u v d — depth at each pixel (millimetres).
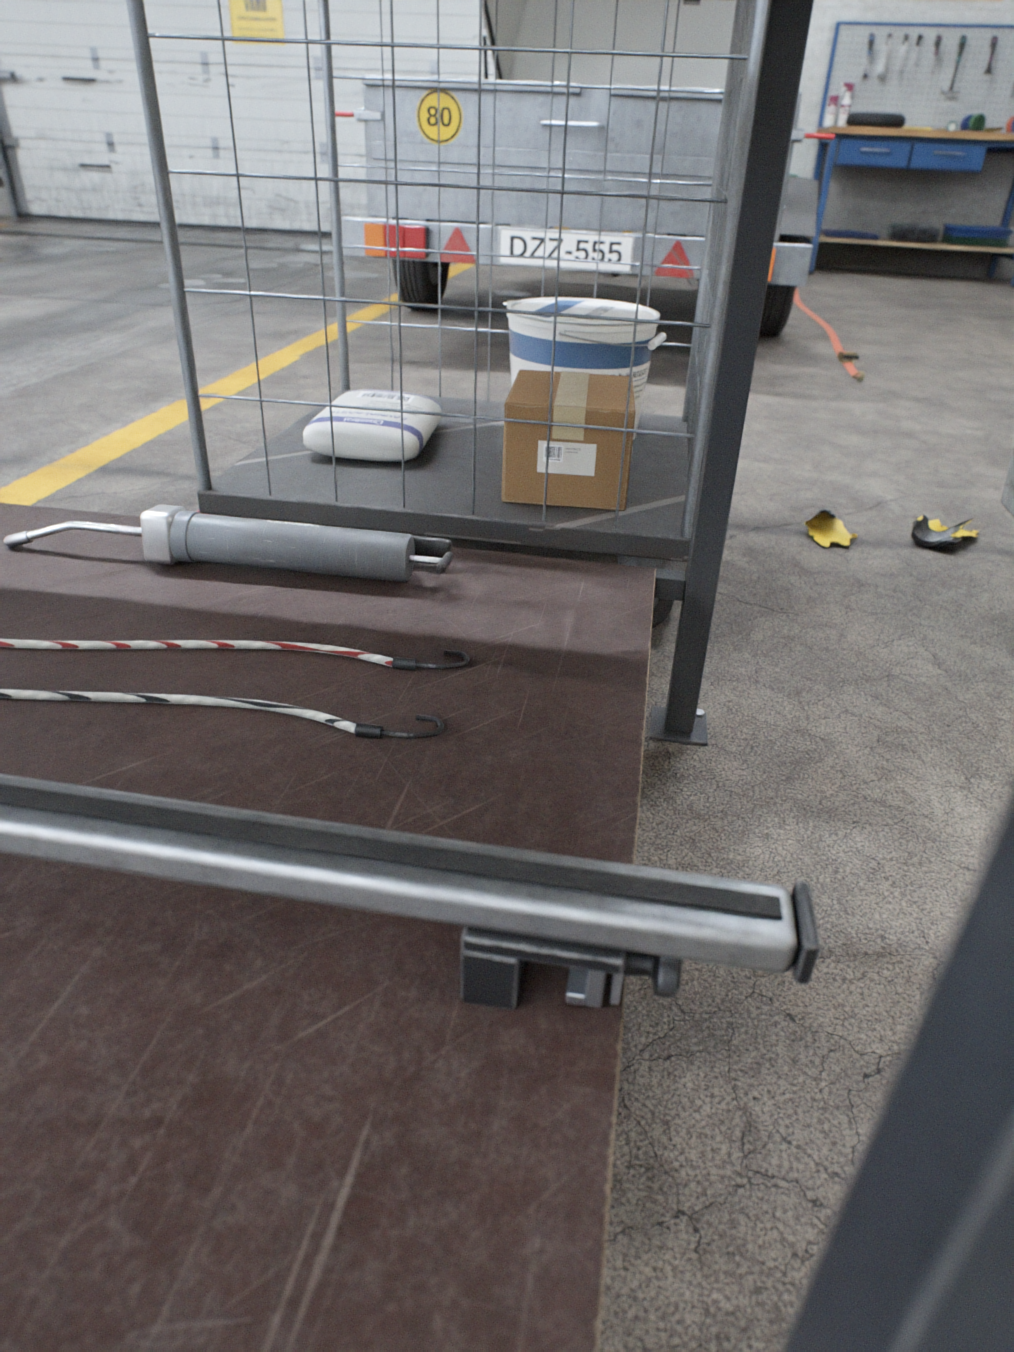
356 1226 429
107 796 566
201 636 922
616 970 507
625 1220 674
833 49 6093
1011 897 137
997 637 1533
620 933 499
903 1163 168
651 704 1302
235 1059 504
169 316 3830
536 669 892
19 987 540
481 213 2866
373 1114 479
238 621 953
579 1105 489
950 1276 147
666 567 1729
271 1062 504
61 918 588
